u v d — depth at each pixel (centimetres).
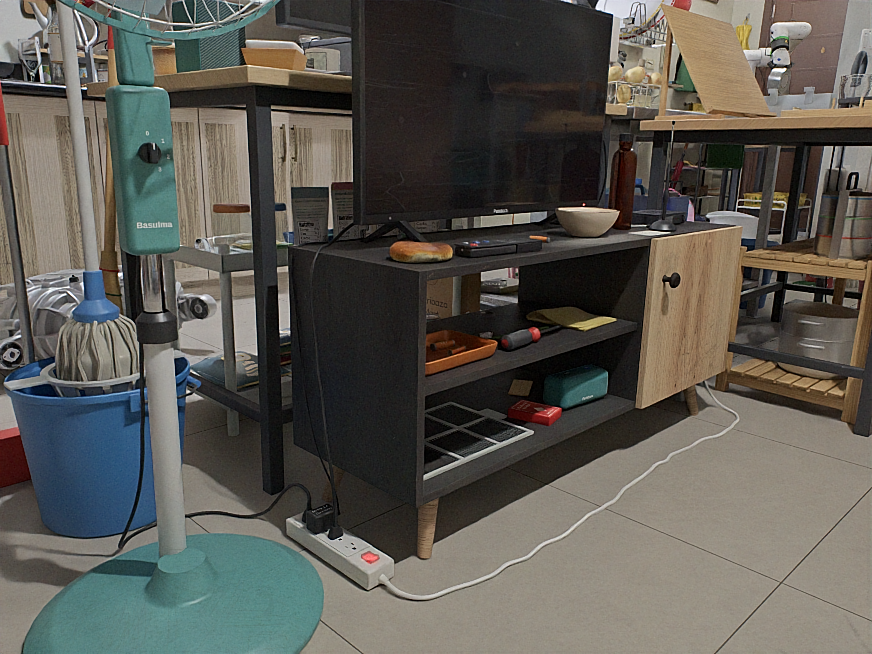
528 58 141.8
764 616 107.7
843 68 362.6
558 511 136.8
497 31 134.1
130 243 91.3
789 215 285.2
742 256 198.3
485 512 135.9
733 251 176.3
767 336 272.2
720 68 206.2
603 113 163.7
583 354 165.7
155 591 100.1
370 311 112.7
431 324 149.2
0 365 192.2
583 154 161.2
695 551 124.4
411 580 114.2
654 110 210.4
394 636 101.2
